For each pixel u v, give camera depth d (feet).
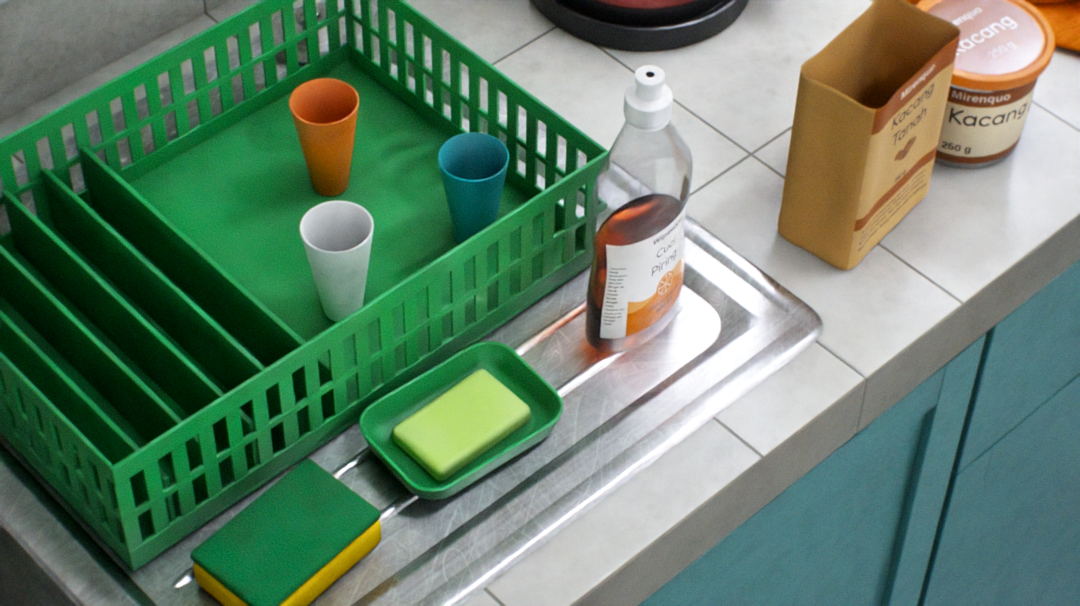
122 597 4.177
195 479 4.336
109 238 4.626
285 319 4.685
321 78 5.231
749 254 4.847
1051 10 5.440
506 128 4.878
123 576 4.227
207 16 5.397
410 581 4.211
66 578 4.206
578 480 4.388
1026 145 5.105
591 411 4.541
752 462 4.436
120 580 4.209
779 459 4.508
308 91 4.837
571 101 5.194
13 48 5.014
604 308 4.532
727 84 5.243
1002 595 6.425
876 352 4.648
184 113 4.967
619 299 4.513
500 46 5.331
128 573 4.242
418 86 5.086
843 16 5.426
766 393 4.564
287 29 5.055
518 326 4.706
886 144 4.595
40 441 4.277
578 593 4.205
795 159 4.692
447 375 4.546
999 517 5.955
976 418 5.264
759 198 4.971
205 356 4.544
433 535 4.314
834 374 4.603
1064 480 6.198
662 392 4.553
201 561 4.129
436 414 4.446
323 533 4.176
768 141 5.104
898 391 4.770
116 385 4.417
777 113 5.173
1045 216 4.941
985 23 4.947
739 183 5.005
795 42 5.355
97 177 4.797
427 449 4.382
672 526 4.322
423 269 4.358
